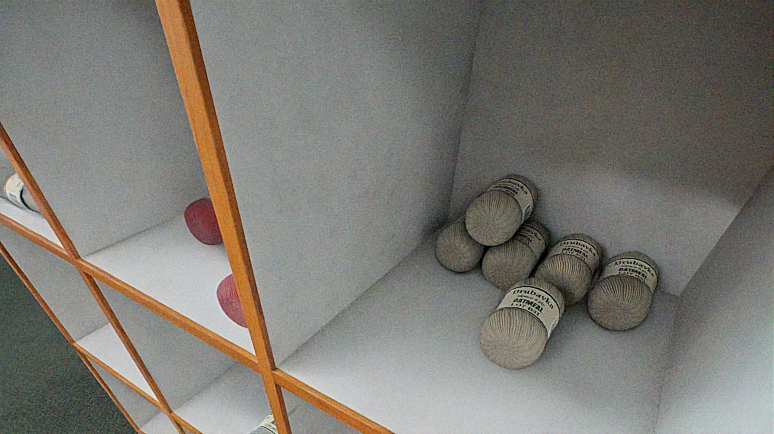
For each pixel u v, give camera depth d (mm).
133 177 551
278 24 248
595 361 427
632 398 392
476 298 500
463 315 475
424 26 376
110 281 508
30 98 428
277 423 482
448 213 633
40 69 425
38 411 1843
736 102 385
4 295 2442
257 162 280
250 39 237
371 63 335
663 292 524
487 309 485
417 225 553
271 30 246
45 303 843
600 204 506
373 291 503
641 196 476
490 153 543
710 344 334
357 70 325
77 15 431
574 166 496
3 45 393
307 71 283
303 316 410
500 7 441
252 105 257
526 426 364
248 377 871
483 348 404
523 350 376
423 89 420
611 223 512
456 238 497
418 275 531
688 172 438
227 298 415
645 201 477
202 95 227
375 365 412
